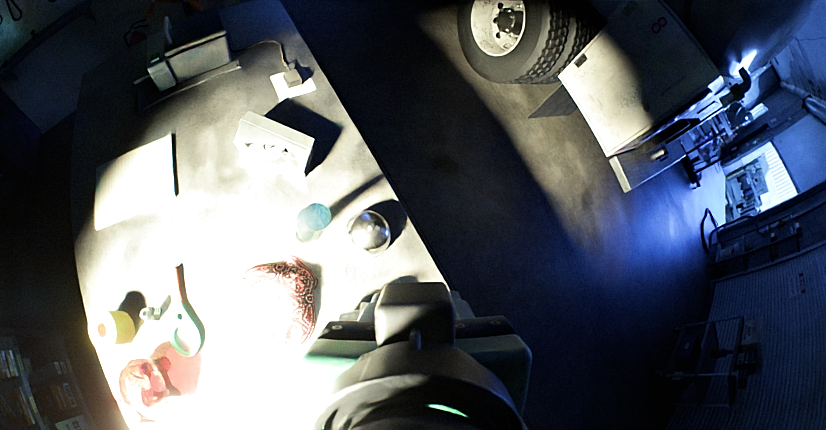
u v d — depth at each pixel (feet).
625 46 3.187
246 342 1.289
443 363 0.196
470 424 0.167
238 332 1.296
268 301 1.287
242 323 1.298
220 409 1.115
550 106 5.722
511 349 0.260
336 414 0.195
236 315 1.323
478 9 6.199
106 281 1.135
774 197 15.163
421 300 0.286
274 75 1.881
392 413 0.173
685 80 2.420
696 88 2.288
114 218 1.243
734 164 13.473
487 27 6.570
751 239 6.866
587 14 4.714
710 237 8.991
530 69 5.403
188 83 1.685
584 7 4.603
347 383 0.192
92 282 1.095
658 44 2.613
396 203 1.761
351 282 1.538
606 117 4.073
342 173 1.744
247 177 1.590
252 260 1.444
